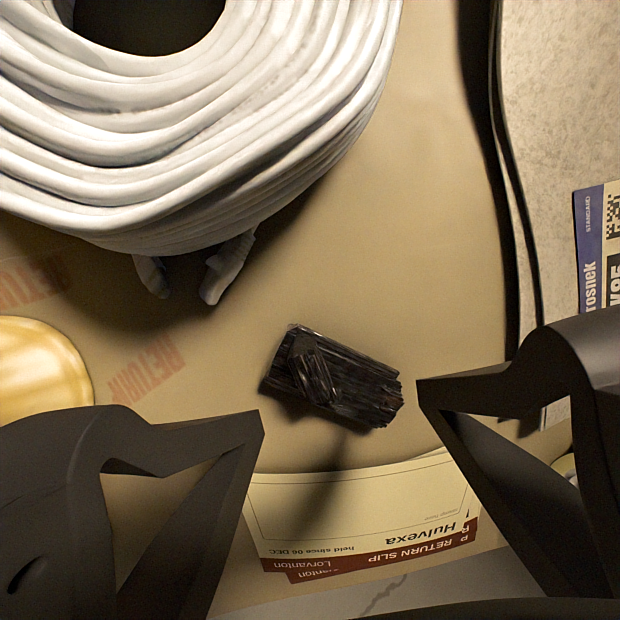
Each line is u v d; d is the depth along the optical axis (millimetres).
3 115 57
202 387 132
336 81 61
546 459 161
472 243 130
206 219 78
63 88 58
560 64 102
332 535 150
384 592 223
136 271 120
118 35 101
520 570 222
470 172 124
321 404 124
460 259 131
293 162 72
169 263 122
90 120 62
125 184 62
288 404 136
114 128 63
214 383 132
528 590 210
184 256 122
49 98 61
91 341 124
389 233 127
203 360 130
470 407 64
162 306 125
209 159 62
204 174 62
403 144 120
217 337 129
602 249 117
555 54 101
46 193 62
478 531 168
